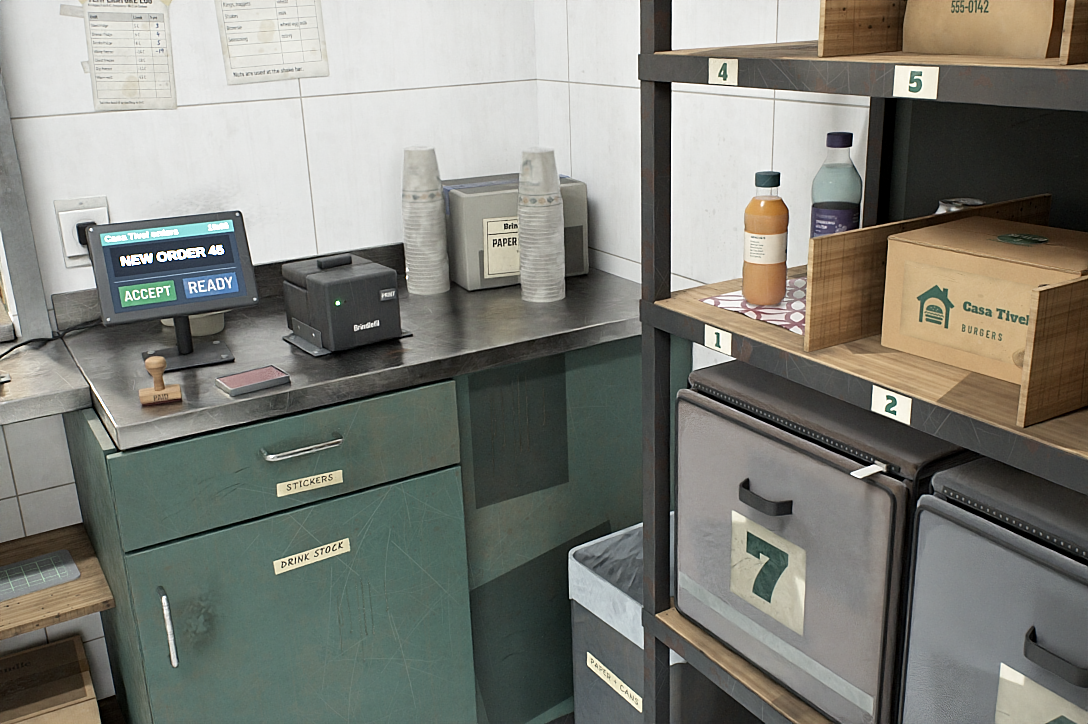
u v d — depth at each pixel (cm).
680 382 212.0
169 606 161.8
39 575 194.7
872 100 156.5
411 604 189.5
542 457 199.0
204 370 177.4
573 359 196.9
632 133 215.2
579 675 200.0
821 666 131.1
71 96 194.6
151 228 177.1
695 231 203.7
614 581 204.3
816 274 117.3
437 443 183.7
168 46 200.8
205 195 211.4
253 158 214.4
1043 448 94.6
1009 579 104.2
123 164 202.1
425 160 211.9
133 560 161.1
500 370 189.1
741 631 143.6
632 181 218.4
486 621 202.1
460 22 229.8
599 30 218.1
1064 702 101.1
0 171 186.0
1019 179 141.0
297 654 180.1
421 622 191.6
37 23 188.9
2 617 182.2
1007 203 131.2
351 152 224.7
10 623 180.3
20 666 204.7
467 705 202.2
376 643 187.8
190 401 163.5
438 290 219.8
